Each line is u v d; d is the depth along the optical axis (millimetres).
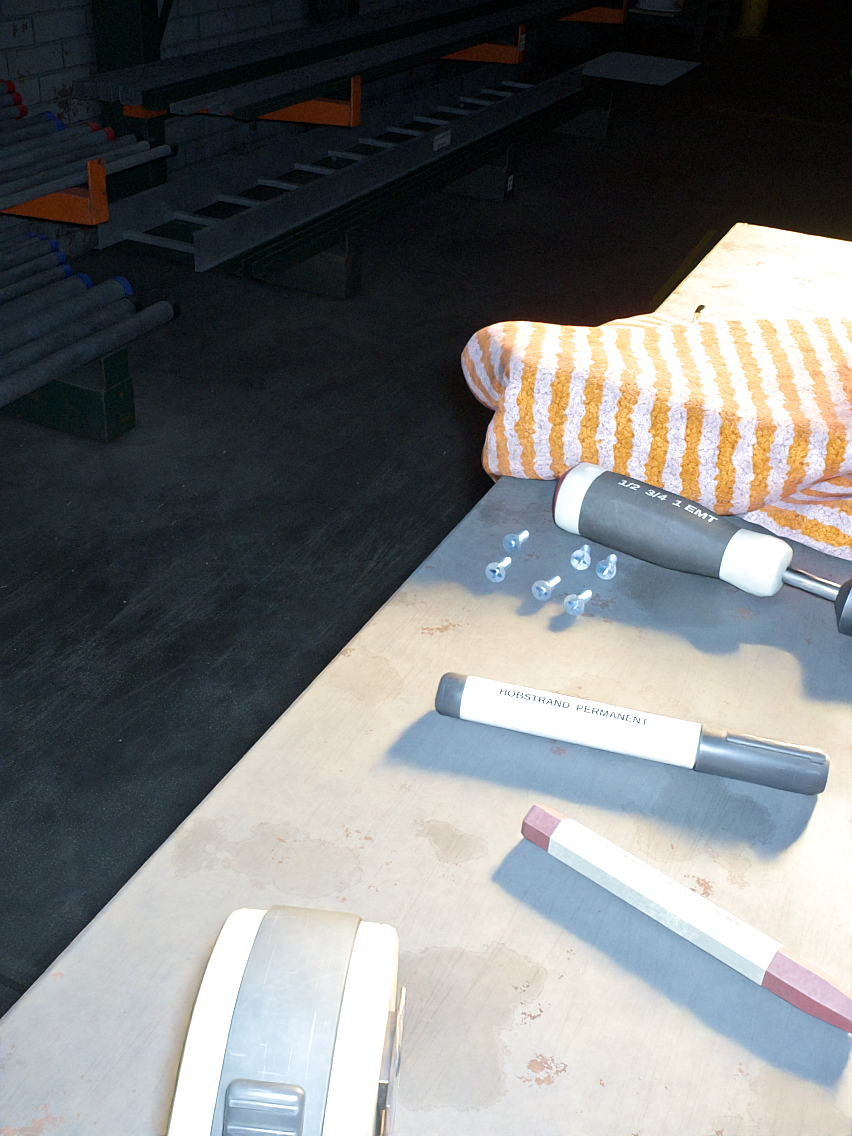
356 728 439
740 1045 334
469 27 4228
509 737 439
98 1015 331
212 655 1918
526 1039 332
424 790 413
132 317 2671
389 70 3453
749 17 7790
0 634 1934
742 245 971
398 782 416
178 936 355
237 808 401
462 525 567
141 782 1664
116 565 2124
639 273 3649
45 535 2195
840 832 407
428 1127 308
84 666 1876
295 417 2670
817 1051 334
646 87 6194
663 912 364
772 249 966
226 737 1753
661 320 769
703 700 464
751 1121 314
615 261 3735
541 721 432
